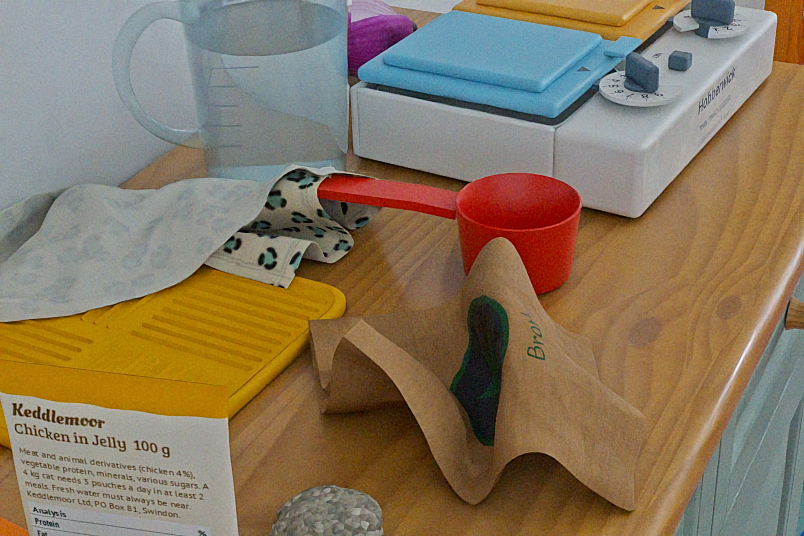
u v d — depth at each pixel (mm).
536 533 653
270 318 808
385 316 793
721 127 1027
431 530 657
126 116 1012
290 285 840
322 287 832
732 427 892
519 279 741
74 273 847
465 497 672
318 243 892
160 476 537
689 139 952
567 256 829
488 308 717
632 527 655
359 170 983
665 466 693
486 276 736
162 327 805
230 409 732
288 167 875
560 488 681
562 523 659
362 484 687
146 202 898
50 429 539
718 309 815
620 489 665
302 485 688
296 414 738
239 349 783
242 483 690
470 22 1012
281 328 801
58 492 554
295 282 839
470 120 931
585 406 672
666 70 979
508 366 678
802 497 1981
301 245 845
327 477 693
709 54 1002
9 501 683
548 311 818
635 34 1005
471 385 747
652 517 663
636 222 907
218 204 881
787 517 1246
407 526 660
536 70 931
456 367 763
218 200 891
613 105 931
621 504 662
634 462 683
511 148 924
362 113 974
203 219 859
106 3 965
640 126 901
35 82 916
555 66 936
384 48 1077
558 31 991
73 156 967
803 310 1000
